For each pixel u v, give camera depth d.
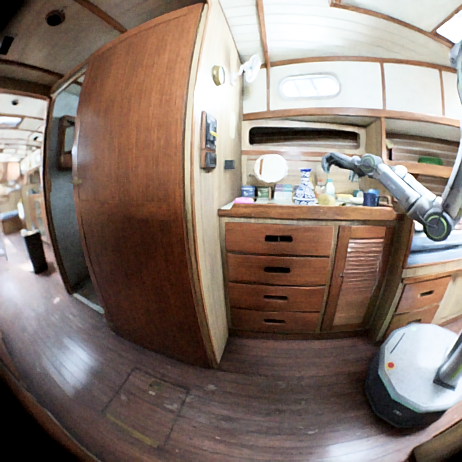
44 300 0.709
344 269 0.868
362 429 0.315
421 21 0.362
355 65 0.912
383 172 0.554
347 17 0.580
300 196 0.885
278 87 1.142
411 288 0.726
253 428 0.401
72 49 0.452
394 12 0.392
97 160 0.590
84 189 0.623
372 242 0.838
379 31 0.607
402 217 0.779
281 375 0.720
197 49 0.499
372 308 0.890
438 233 0.377
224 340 0.921
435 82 0.698
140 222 0.609
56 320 0.617
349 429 0.336
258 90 1.202
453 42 0.369
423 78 0.734
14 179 1.911
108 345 0.678
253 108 1.259
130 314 0.719
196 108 0.571
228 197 1.050
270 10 0.611
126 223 0.618
